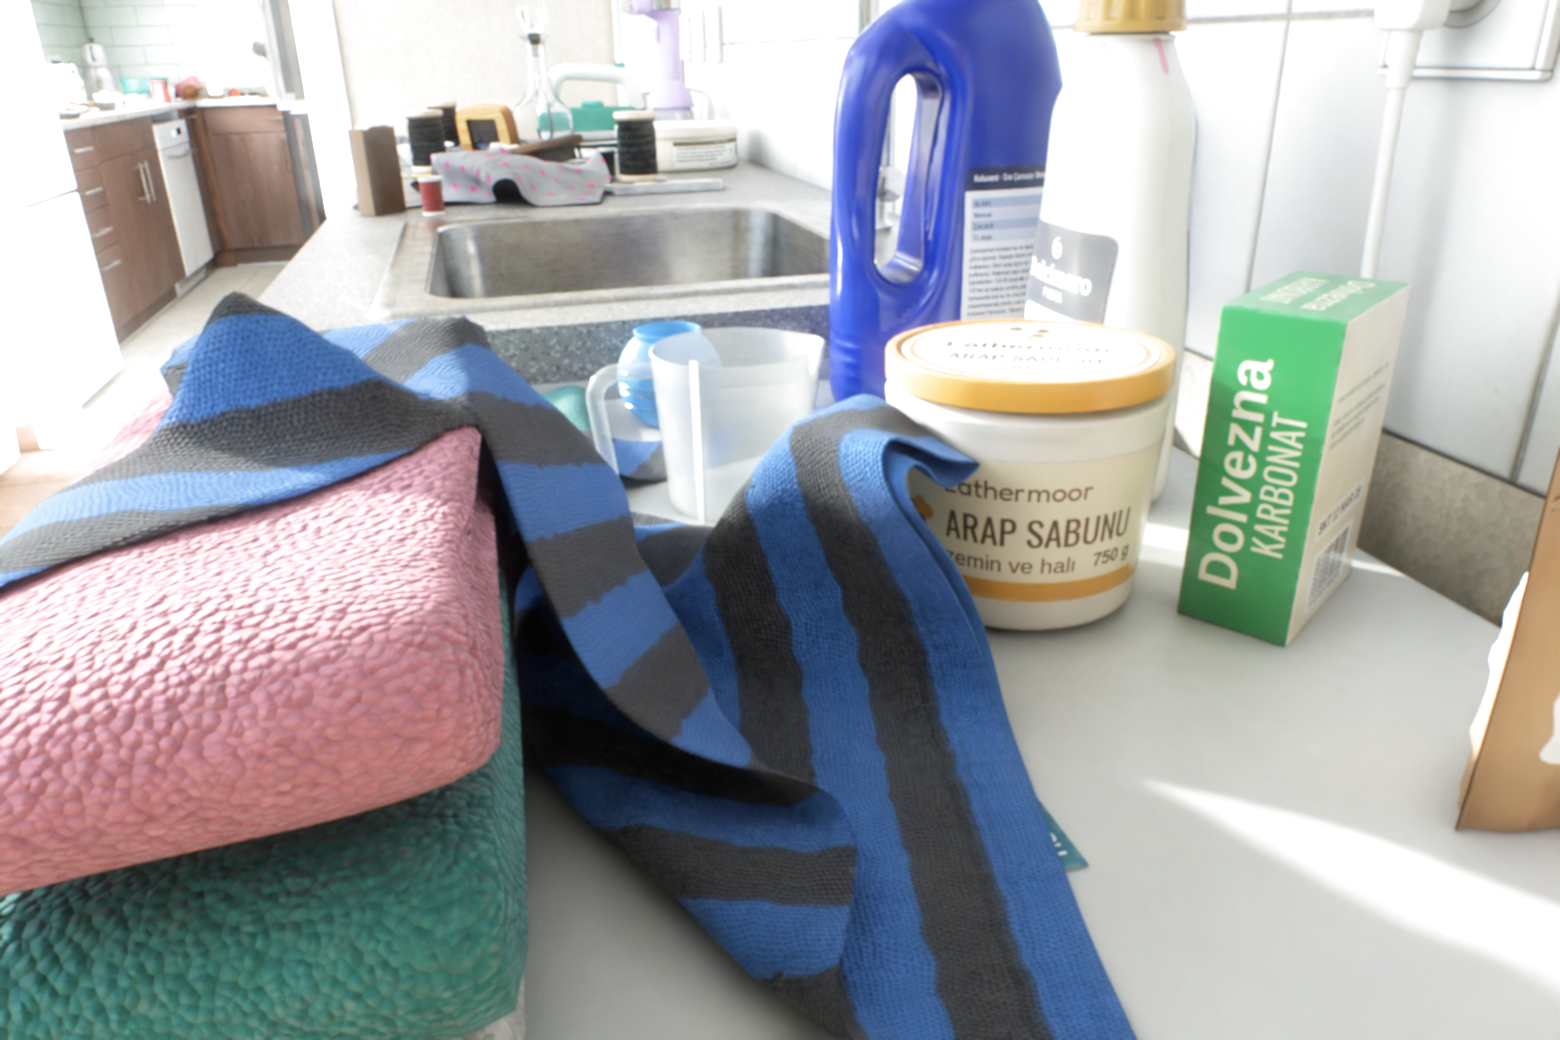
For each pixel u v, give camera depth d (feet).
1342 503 1.413
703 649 1.331
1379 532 1.875
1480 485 1.663
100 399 12.268
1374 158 1.785
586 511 1.244
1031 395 1.261
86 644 0.574
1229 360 1.312
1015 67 1.994
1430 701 1.262
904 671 1.268
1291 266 2.005
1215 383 1.333
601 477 1.354
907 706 1.242
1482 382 1.637
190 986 0.571
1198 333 2.301
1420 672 1.320
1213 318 2.246
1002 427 1.285
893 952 0.916
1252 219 2.093
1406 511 1.811
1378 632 1.412
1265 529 1.348
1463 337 1.661
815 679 1.282
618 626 1.123
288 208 19.788
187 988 0.571
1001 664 1.357
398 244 3.406
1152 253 1.627
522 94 10.658
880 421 1.286
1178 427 2.411
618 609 1.149
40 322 10.395
